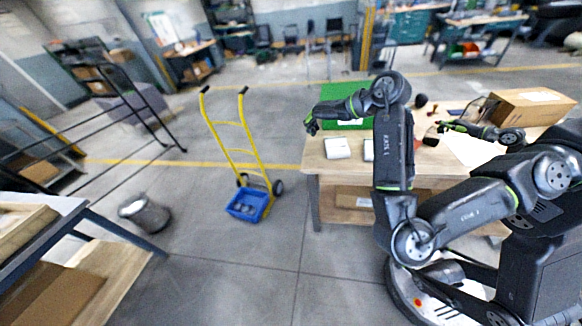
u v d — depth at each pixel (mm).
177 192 2171
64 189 2451
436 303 999
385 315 1172
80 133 3658
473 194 347
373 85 346
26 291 1068
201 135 3062
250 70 5481
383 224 353
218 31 6152
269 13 5875
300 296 1296
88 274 1245
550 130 391
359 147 1060
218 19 6203
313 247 1531
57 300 1112
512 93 1035
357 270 1372
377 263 1391
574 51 3791
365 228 1597
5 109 2325
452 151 952
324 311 1221
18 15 3967
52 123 4219
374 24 3783
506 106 993
